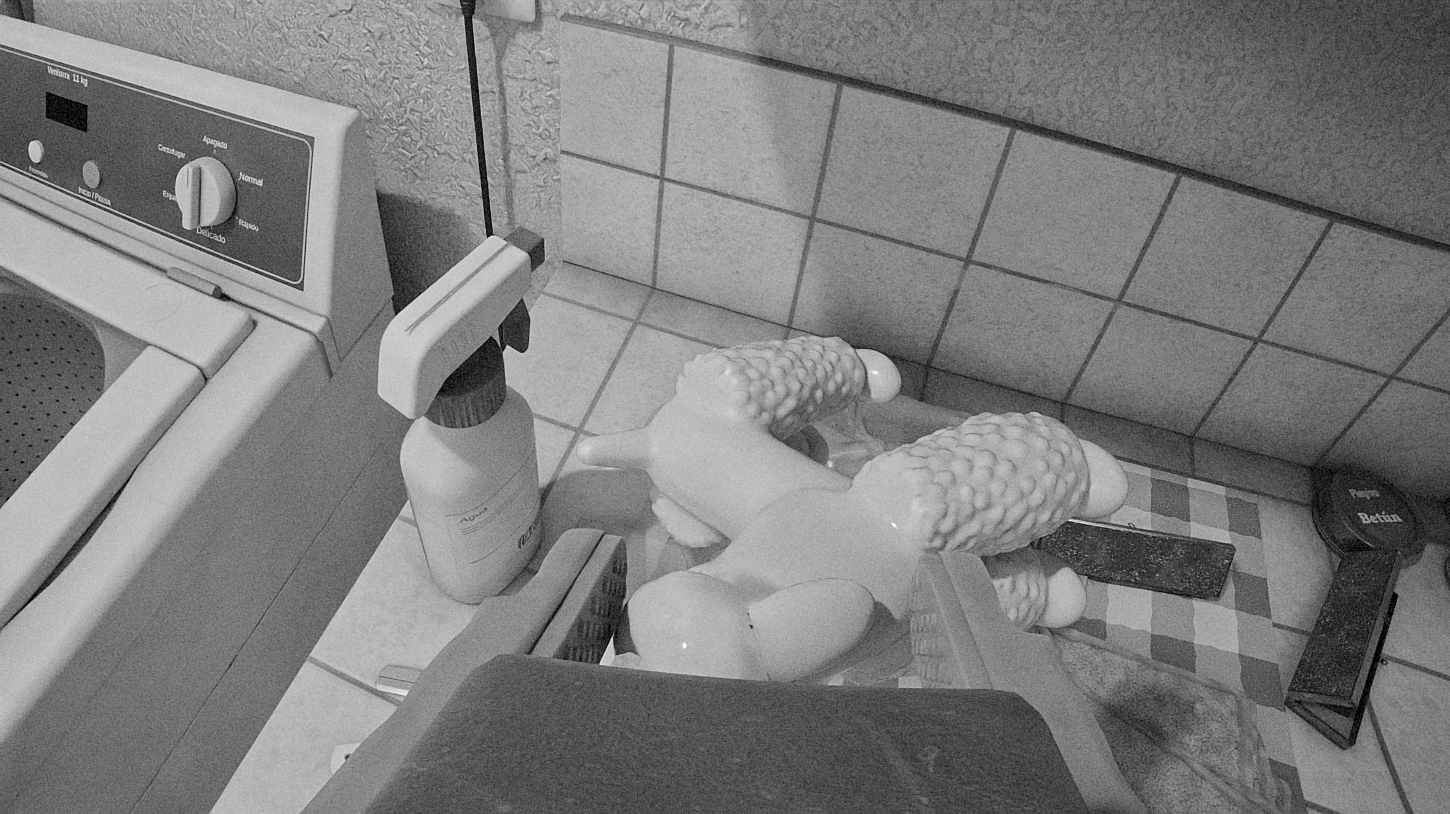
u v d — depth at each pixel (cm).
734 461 19.3
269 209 64.1
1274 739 42.9
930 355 65.5
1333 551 52.2
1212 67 46.4
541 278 77.8
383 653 47.5
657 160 64.1
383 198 79.4
